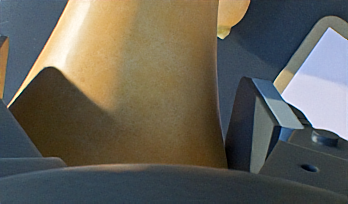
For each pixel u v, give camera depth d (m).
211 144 0.161
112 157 0.145
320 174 0.098
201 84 0.161
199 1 0.164
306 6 0.417
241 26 0.415
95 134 0.147
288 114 0.144
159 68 0.155
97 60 0.155
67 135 0.148
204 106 0.160
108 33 0.157
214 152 0.161
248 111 0.157
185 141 0.153
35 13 0.413
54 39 0.166
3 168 0.075
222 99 0.410
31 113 0.155
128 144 0.147
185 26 0.160
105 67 0.154
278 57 0.413
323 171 0.100
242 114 0.162
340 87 0.408
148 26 0.157
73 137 0.147
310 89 0.407
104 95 0.151
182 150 0.152
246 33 0.414
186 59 0.159
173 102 0.154
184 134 0.154
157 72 0.155
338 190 0.094
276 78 0.412
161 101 0.153
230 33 0.414
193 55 0.160
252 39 0.414
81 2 0.165
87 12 0.161
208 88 0.163
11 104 0.167
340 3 0.417
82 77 0.154
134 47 0.155
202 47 0.163
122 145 0.147
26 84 0.166
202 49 0.163
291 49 0.414
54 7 0.414
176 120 0.153
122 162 0.145
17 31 0.412
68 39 0.161
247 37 0.414
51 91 0.155
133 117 0.150
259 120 0.146
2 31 0.412
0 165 0.075
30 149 0.087
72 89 0.153
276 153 0.103
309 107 0.406
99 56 0.155
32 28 0.412
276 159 0.100
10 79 0.409
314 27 0.412
